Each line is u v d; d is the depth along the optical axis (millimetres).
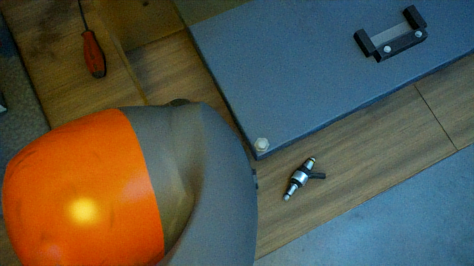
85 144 305
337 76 693
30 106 684
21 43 727
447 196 1589
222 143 321
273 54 700
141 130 319
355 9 726
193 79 718
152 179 306
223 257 267
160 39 735
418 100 718
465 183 1604
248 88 684
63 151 302
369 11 725
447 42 714
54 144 306
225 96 680
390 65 701
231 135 343
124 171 302
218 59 696
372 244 1538
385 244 1539
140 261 309
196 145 310
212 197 284
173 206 309
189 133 317
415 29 714
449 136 703
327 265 1515
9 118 678
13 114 680
